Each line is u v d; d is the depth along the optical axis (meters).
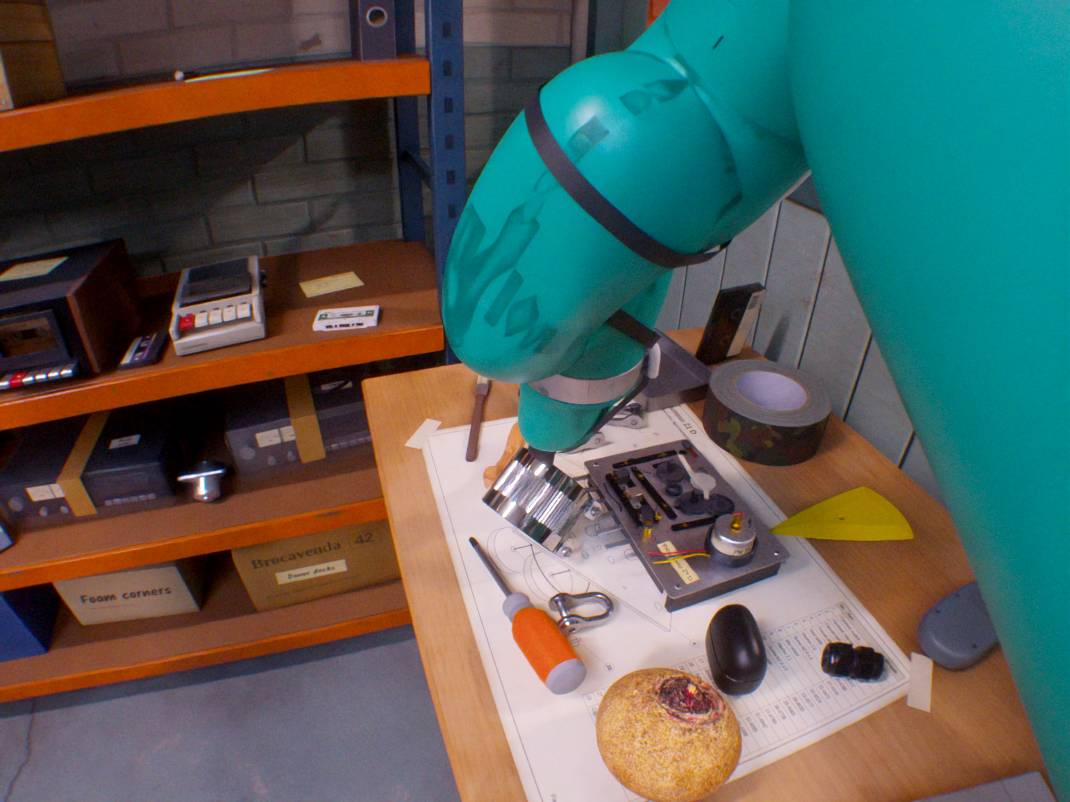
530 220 0.199
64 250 0.861
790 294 0.756
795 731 0.361
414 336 0.922
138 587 1.113
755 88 0.168
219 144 1.064
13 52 0.580
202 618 1.186
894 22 0.050
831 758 0.343
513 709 0.375
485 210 0.217
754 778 0.335
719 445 0.619
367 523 1.210
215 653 1.123
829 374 0.716
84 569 0.903
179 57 0.947
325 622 1.214
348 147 1.171
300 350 0.863
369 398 0.674
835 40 0.059
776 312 0.790
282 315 0.952
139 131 0.987
